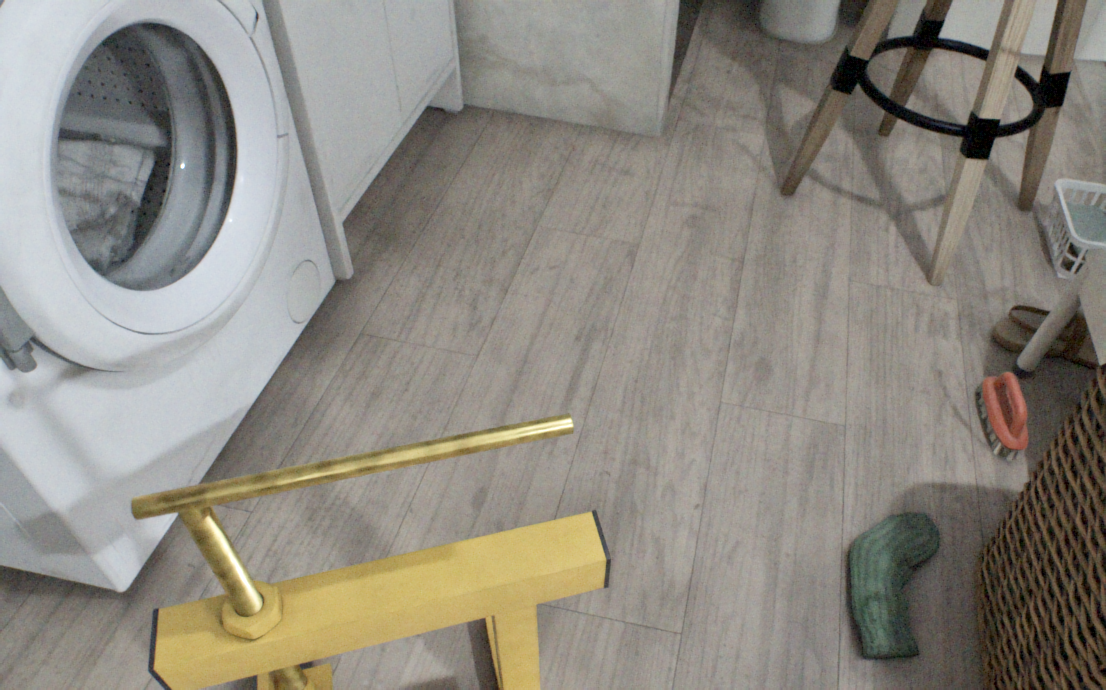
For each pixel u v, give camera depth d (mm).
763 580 1120
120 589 1018
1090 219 1639
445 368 1333
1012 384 1294
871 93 1496
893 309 1511
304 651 684
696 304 1480
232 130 1066
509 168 1717
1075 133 1990
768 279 1542
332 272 1406
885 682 1037
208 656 646
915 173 1820
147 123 1104
